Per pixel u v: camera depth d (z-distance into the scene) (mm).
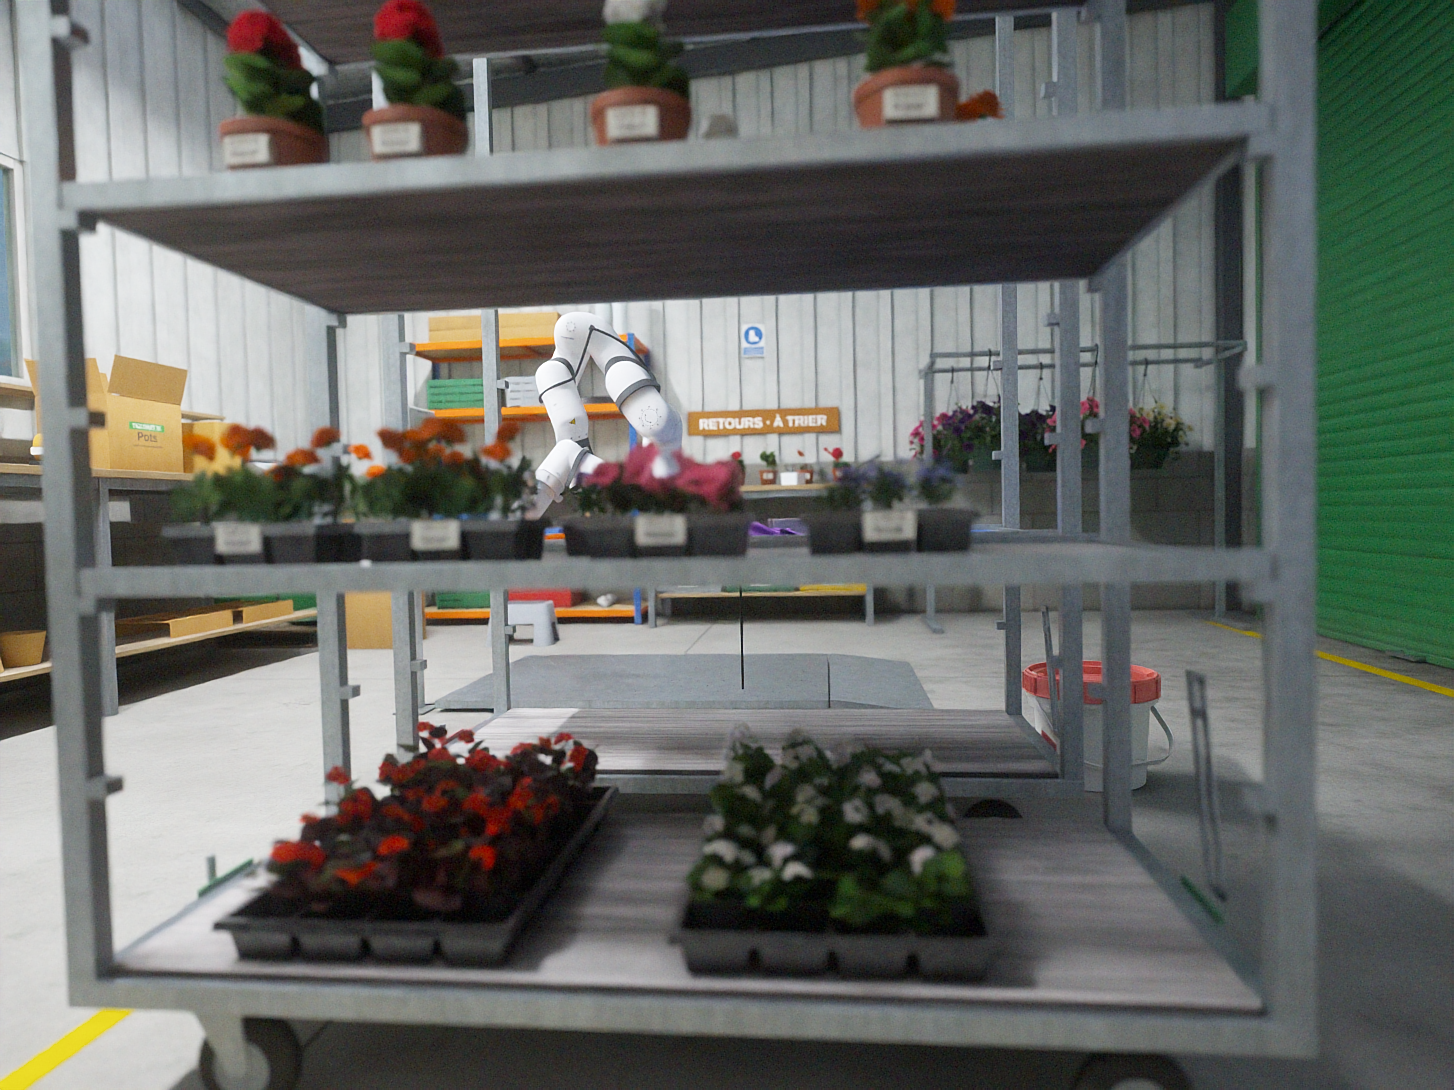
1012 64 2159
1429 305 3716
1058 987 945
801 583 923
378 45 1013
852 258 1278
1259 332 5087
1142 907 1126
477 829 1214
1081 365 5345
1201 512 5668
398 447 1060
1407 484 3852
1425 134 3747
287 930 1020
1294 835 881
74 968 1028
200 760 2642
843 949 952
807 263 1298
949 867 963
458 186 952
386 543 1038
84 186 992
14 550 3843
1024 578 899
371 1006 991
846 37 5698
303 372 6007
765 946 961
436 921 1017
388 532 1035
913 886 982
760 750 1373
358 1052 1180
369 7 1361
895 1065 1126
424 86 1055
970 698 3243
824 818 1171
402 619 1811
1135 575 888
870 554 982
